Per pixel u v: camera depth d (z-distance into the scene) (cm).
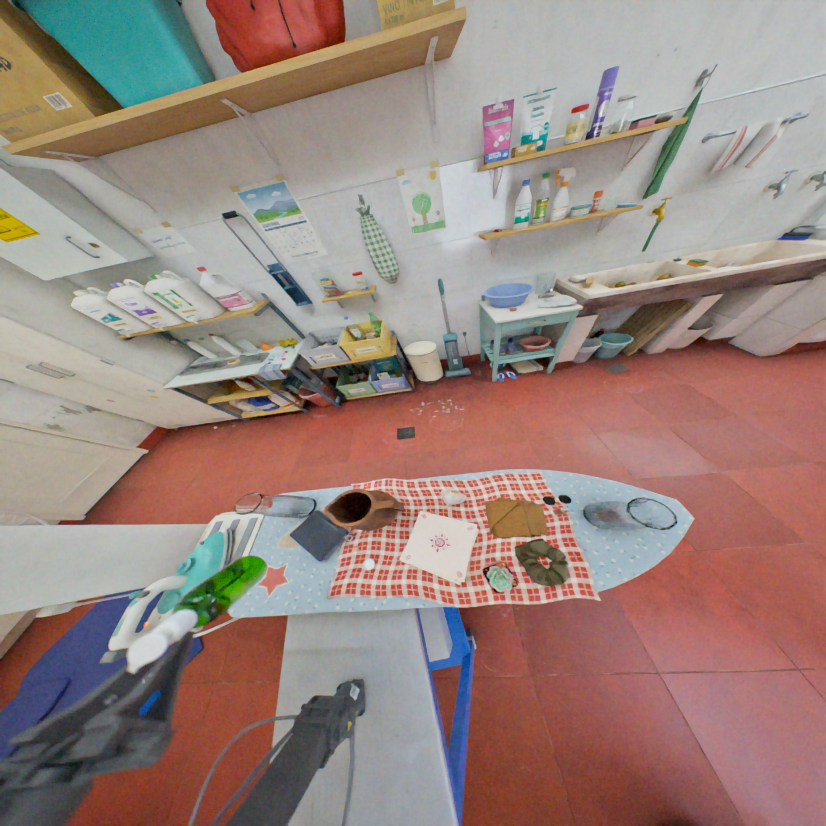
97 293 134.1
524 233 137.9
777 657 80.3
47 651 116.9
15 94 72.1
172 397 187.5
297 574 56.3
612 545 50.2
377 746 41.6
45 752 17.3
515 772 73.0
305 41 70.6
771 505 111.5
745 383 165.1
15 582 44.0
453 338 188.7
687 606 92.4
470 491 64.1
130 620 45.0
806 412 142.2
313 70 73.7
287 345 184.9
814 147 113.7
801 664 78.5
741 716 73.5
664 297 149.4
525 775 72.3
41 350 135.5
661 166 113.3
